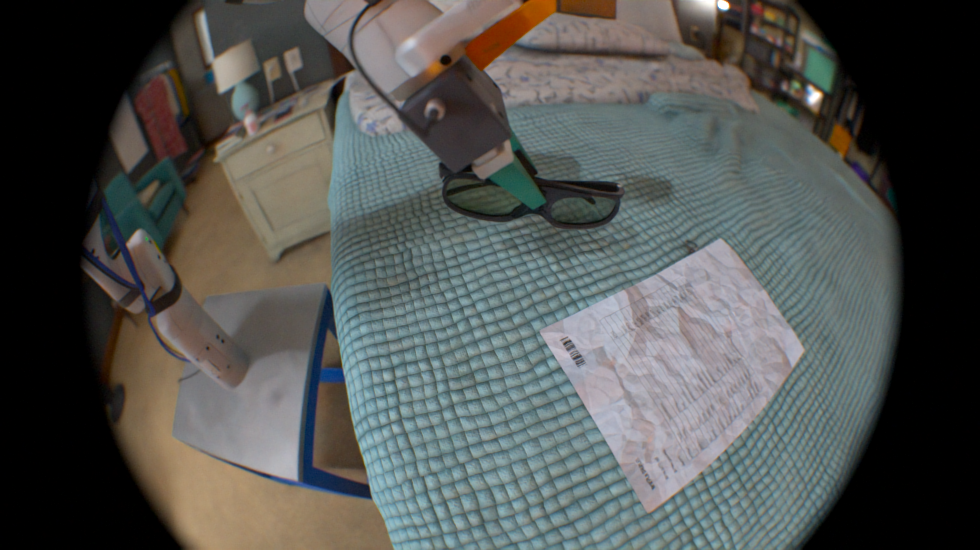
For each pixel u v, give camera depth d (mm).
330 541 625
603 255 379
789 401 230
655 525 191
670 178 480
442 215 437
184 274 1362
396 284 369
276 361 479
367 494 570
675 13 1298
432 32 136
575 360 299
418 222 432
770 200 451
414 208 451
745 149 572
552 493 225
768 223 410
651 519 196
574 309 337
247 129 866
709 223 410
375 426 271
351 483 518
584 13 161
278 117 929
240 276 1303
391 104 141
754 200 443
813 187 503
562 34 805
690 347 296
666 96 636
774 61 1722
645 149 539
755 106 775
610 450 243
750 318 305
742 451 215
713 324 309
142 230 238
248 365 471
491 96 217
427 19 162
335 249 433
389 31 157
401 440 261
